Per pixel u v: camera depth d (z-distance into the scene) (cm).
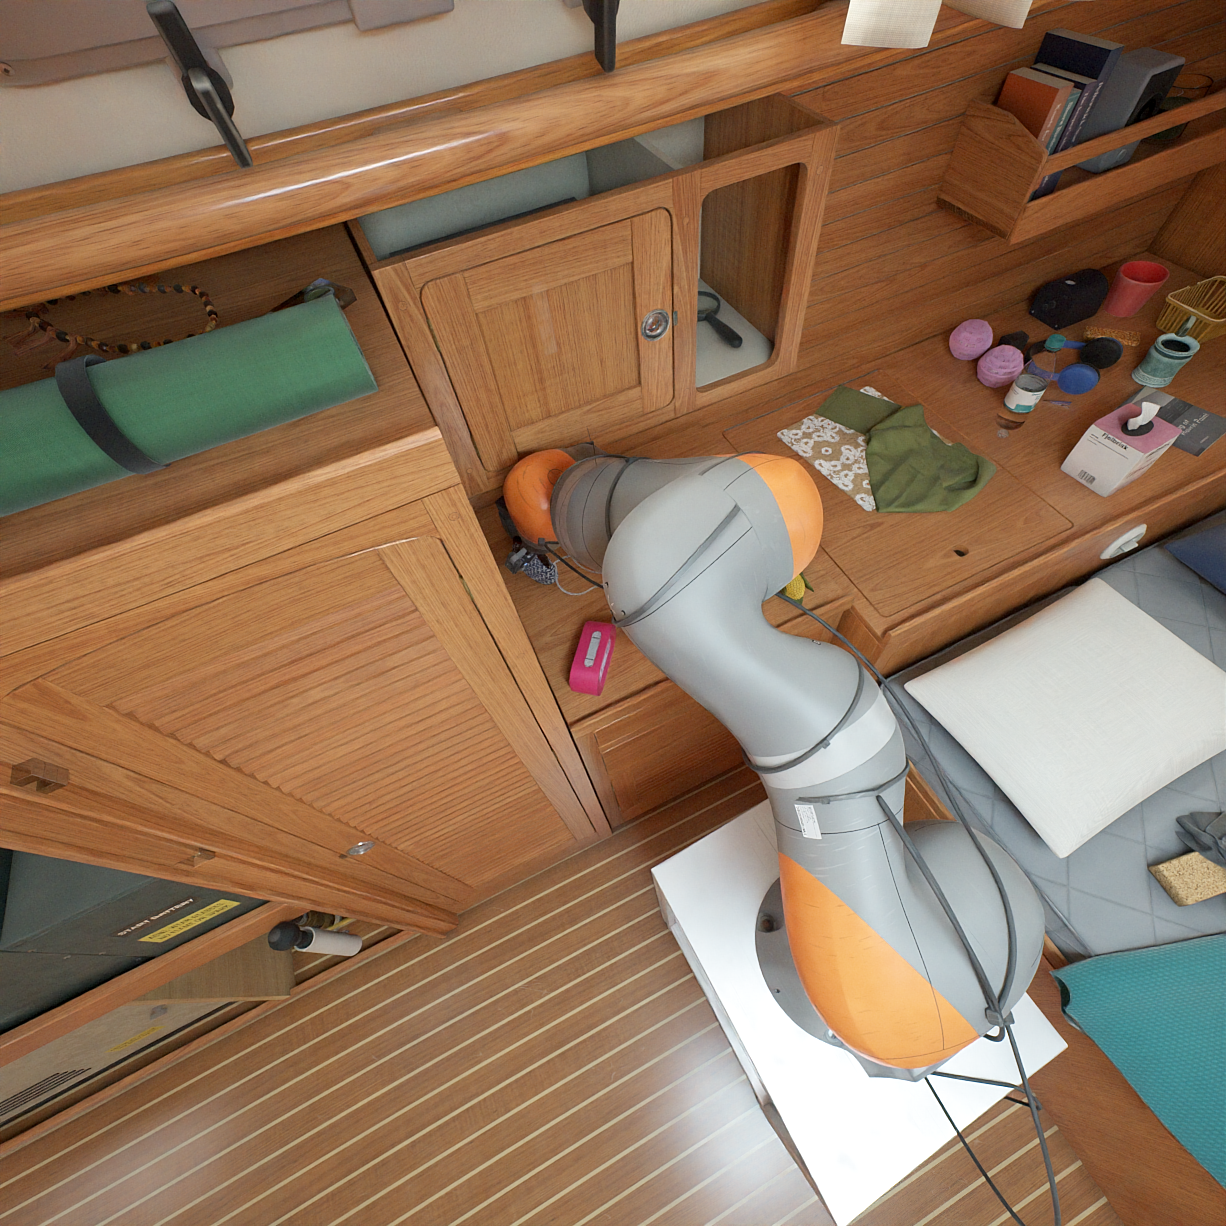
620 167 82.8
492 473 90.6
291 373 49.0
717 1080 137.6
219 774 68.7
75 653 48.4
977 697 111.0
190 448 50.3
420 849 114.9
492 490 135.4
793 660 49.0
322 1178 134.5
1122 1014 93.3
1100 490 127.0
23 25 29.5
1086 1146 121.9
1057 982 100.7
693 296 82.4
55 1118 142.5
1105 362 146.2
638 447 144.3
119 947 95.2
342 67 37.9
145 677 53.4
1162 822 107.1
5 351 64.4
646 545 47.0
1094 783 100.5
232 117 37.7
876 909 48.9
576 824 146.1
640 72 41.1
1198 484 122.7
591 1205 128.4
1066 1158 127.0
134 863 68.3
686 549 46.6
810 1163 75.5
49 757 55.6
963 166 119.6
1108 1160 116.7
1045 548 121.4
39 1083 130.7
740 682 48.2
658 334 85.1
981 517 127.0
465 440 84.0
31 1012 100.9
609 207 68.7
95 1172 139.0
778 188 86.0
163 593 46.3
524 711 89.8
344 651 63.1
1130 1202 116.1
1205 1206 96.7
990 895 51.1
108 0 29.9
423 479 48.9
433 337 70.8
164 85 35.3
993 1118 130.9
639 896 159.8
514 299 72.0
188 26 31.7
